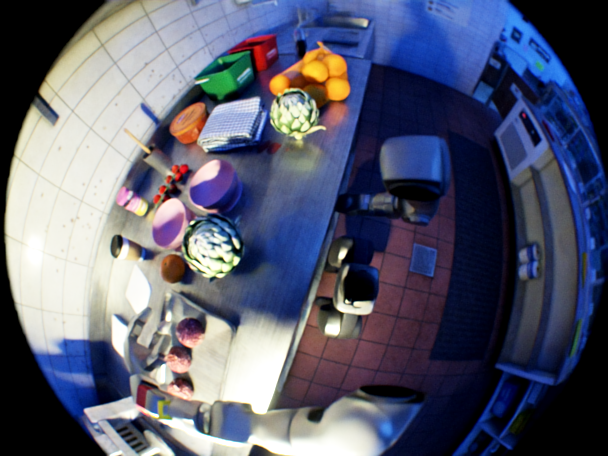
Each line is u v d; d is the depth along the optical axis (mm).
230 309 339
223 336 318
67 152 171
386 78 1835
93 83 153
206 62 537
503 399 419
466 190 1256
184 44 380
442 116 1552
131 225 446
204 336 306
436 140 148
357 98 484
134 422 201
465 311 977
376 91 1740
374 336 1045
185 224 354
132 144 411
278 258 361
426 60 1565
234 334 299
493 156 1333
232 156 458
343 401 113
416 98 1669
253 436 122
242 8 470
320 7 1103
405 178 149
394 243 1218
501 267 1007
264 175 424
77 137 190
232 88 505
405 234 1226
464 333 922
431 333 985
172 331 328
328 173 406
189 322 293
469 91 1606
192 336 277
